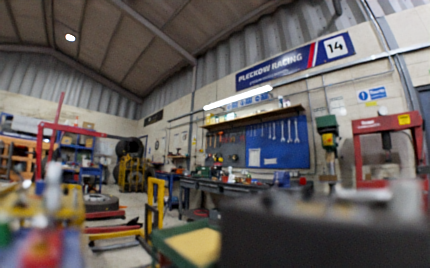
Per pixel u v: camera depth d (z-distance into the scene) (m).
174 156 4.308
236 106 3.319
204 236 1.047
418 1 1.090
